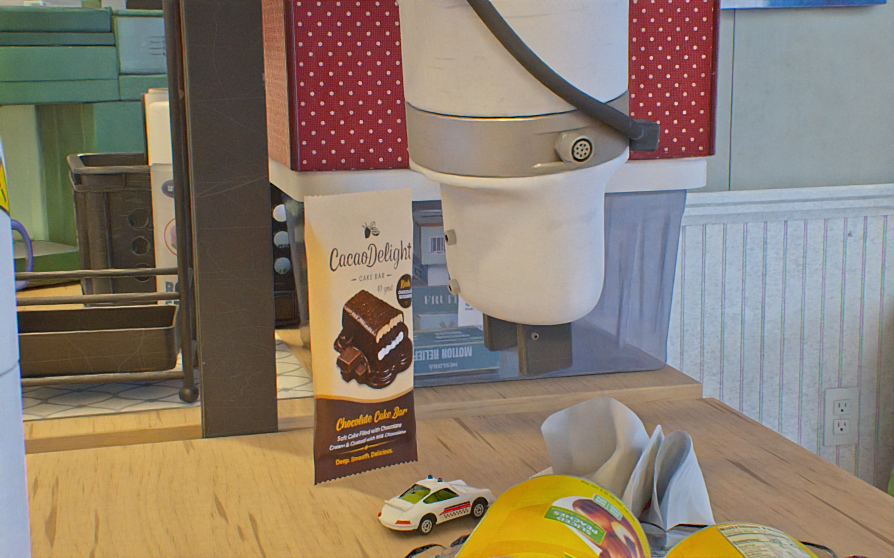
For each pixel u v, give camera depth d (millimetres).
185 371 1046
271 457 919
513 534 533
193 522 799
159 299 1034
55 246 1613
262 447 942
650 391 1090
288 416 1021
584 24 452
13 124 1699
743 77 2622
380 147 1045
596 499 584
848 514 801
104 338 1045
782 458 905
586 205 475
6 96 1494
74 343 1043
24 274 1130
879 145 2716
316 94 1026
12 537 420
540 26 447
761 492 839
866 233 2735
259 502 831
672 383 1100
